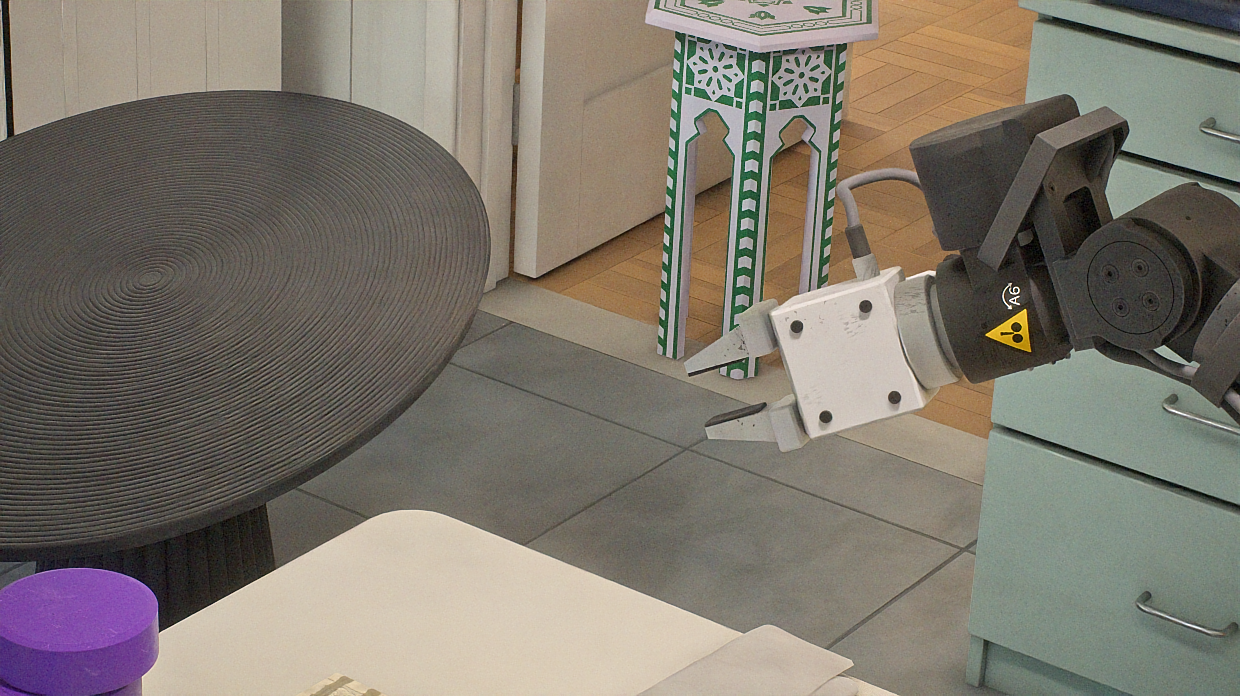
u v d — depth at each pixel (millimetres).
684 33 3932
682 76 3957
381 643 1932
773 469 3831
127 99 3929
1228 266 1304
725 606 3502
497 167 4233
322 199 3522
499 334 4168
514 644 1939
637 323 4225
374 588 1997
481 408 3952
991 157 1350
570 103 4283
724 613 3487
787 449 1416
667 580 3552
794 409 1416
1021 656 3323
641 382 4049
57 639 1498
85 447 2910
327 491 3716
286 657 1911
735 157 3950
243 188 3540
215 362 3099
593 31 4309
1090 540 3183
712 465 3832
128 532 2759
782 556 3620
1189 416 3025
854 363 1393
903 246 4531
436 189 3567
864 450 3894
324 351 3136
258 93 3838
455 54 4108
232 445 2931
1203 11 2905
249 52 4101
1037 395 3165
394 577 2012
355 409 3015
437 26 4105
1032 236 1379
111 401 3005
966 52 5375
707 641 1955
